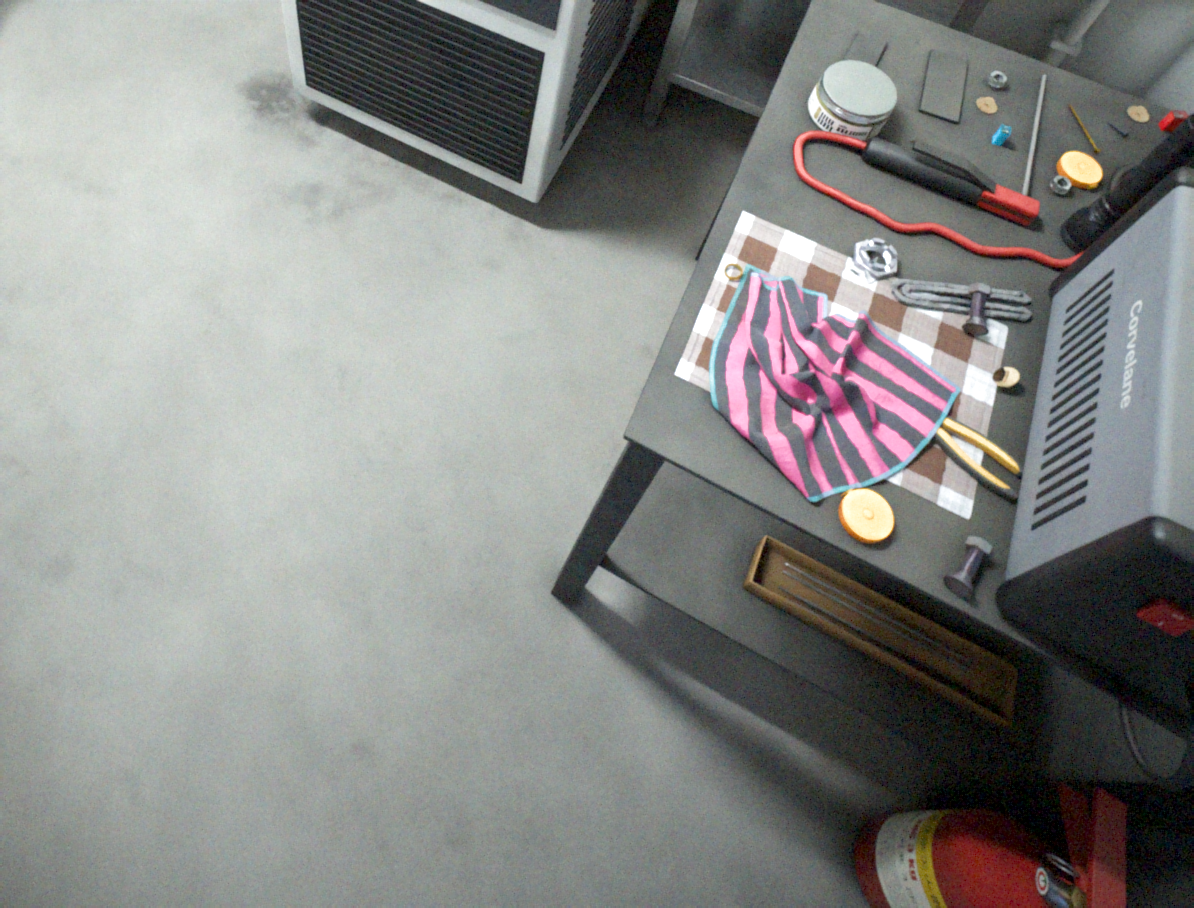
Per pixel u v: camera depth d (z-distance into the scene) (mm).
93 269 1962
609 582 1621
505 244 2014
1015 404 1043
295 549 1644
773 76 2050
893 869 1283
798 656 1370
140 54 2319
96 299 1921
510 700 1513
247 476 1716
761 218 1183
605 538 1291
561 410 1800
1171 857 1077
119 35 2355
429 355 1861
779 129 1268
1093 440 866
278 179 2104
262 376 1829
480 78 1761
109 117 2200
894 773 1463
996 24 2085
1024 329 1098
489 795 1435
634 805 1431
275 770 1449
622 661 1549
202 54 2322
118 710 1492
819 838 1413
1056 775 1339
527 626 1578
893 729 1319
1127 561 749
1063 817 1103
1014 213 1173
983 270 1145
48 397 1797
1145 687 865
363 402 1802
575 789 1442
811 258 1149
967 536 958
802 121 1277
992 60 1350
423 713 1500
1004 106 1299
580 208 2073
